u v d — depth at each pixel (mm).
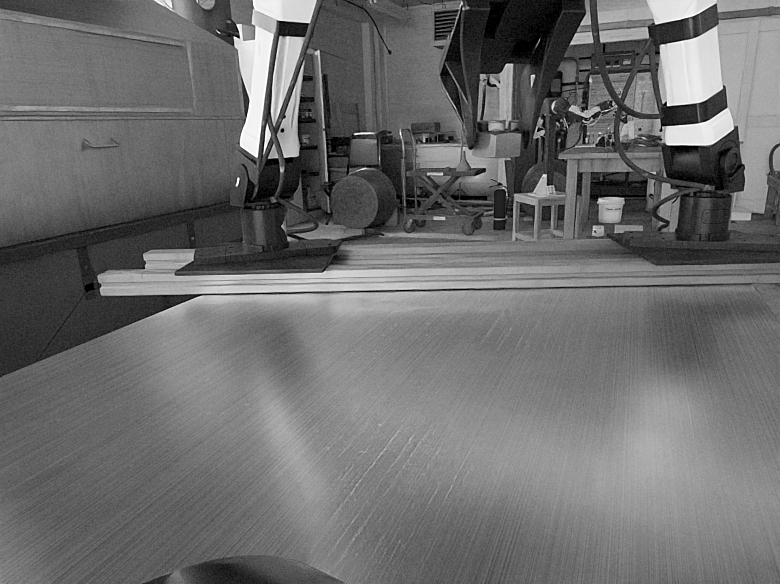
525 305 683
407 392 471
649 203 6704
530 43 537
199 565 92
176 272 752
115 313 2213
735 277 734
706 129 708
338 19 8364
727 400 439
